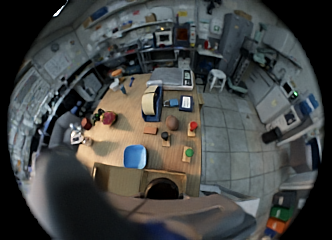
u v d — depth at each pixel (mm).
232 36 789
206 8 531
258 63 956
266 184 670
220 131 1259
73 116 1014
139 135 380
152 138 368
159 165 314
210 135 1249
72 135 256
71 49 882
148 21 916
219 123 1325
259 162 898
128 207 67
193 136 339
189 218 55
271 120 987
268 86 857
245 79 1578
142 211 64
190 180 277
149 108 324
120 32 1076
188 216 58
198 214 59
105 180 157
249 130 1191
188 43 1200
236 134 1197
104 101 535
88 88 1834
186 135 360
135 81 596
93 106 1912
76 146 998
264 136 1015
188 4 540
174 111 423
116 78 564
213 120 1363
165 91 499
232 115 1371
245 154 1022
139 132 388
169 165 311
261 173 801
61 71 928
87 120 421
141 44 1279
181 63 1646
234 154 1060
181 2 518
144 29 1198
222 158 1066
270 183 641
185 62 1605
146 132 366
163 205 81
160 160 323
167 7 668
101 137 396
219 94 1640
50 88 693
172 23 1044
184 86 450
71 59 1071
